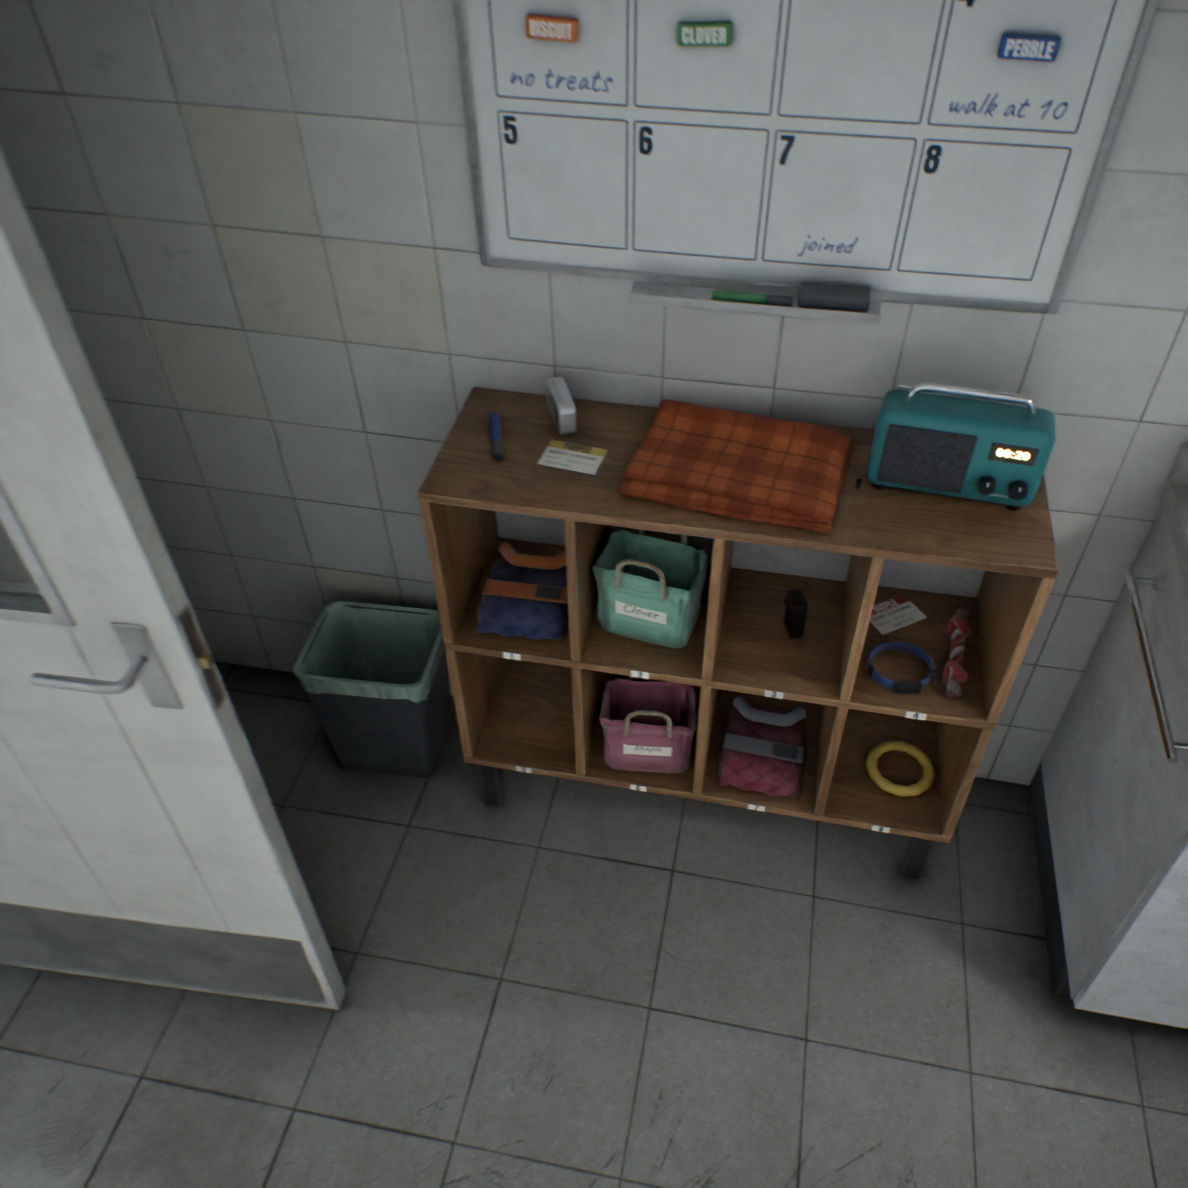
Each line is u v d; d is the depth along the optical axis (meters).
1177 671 1.665
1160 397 1.696
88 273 1.937
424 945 2.137
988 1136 1.878
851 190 1.549
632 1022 2.022
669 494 1.670
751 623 1.995
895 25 1.393
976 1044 1.994
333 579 2.392
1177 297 1.581
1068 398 1.727
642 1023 2.021
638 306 1.757
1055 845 2.162
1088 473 1.817
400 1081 1.947
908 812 2.111
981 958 2.117
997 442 1.573
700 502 1.655
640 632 1.939
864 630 1.725
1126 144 1.450
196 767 1.501
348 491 2.188
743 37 1.438
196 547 2.406
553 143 1.586
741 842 2.307
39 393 1.057
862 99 1.462
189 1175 1.836
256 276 1.869
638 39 1.465
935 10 1.372
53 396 1.057
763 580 2.082
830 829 2.332
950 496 1.691
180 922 1.861
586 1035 2.005
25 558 1.229
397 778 2.435
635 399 1.886
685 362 1.813
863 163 1.520
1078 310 1.622
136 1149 1.866
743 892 2.220
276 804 2.387
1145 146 1.447
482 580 2.085
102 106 1.705
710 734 2.233
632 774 2.177
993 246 1.566
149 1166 1.846
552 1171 1.837
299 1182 1.827
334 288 1.853
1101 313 1.619
